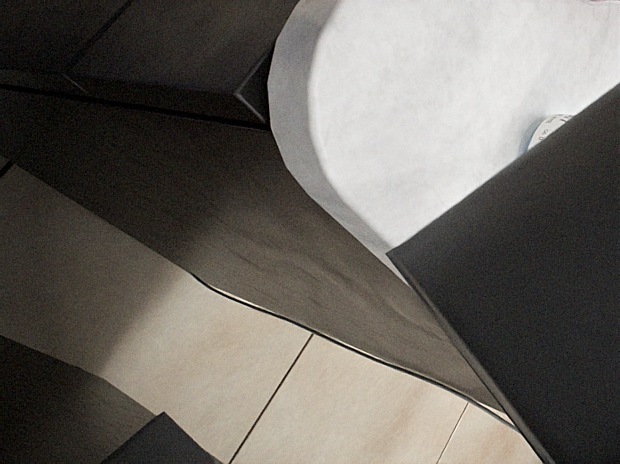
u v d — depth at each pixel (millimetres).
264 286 671
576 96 358
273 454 1184
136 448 82
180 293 997
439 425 1540
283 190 316
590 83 367
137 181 487
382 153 257
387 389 1382
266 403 1152
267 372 1142
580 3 345
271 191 328
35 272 849
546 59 330
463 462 1641
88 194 694
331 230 339
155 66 287
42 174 731
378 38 246
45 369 733
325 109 233
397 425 1426
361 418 1338
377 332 574
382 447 1402
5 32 420
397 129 261
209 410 1070
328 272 442
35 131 506
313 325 770
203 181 382
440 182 285
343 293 485
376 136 253
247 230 450
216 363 1064
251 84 246
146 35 313
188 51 281
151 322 972
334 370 1259
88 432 530
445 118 281
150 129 336
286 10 261
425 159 276
